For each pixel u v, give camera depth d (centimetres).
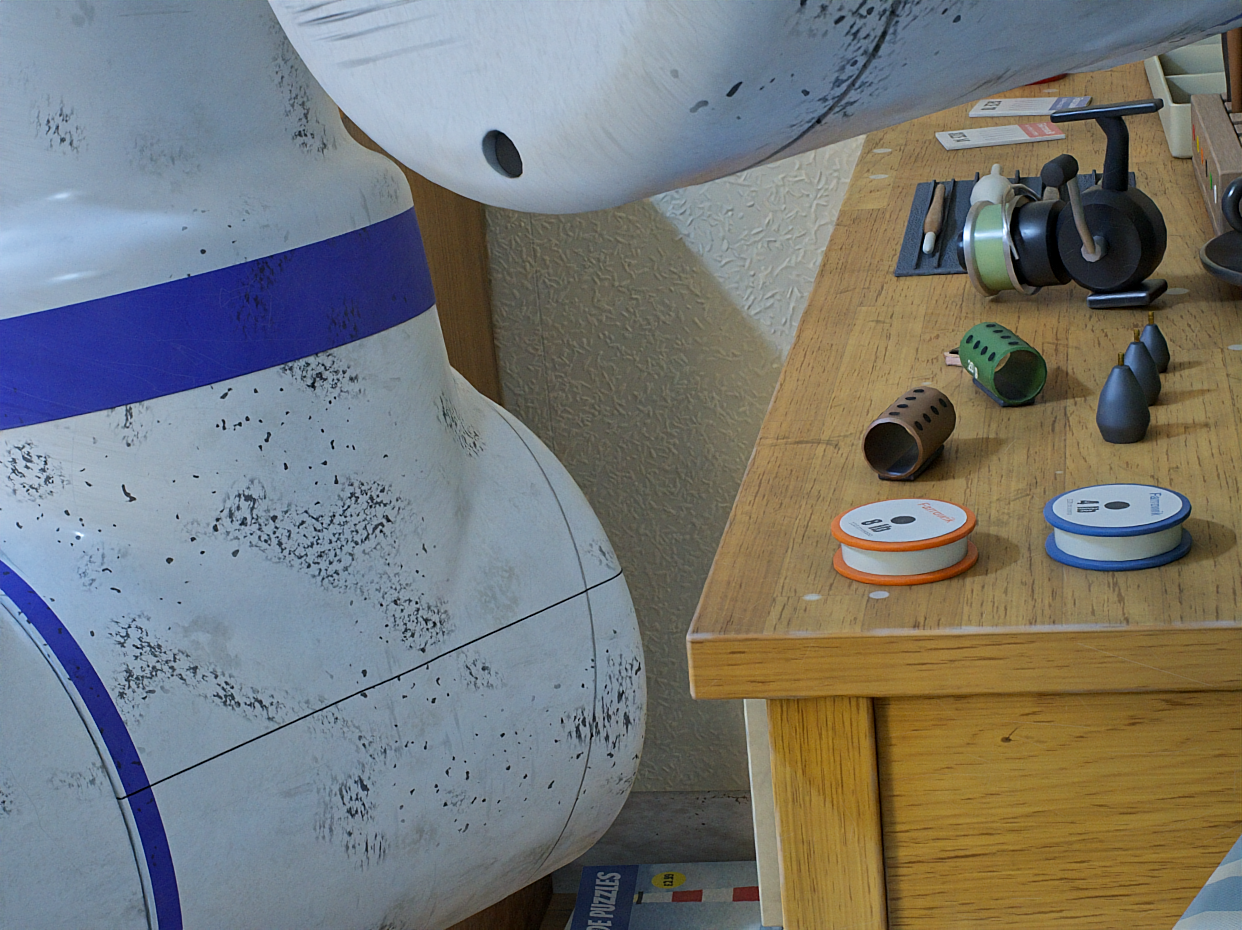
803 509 127.3
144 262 68.4
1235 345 146.1
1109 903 117.7
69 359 68.6
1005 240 155.1
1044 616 112.2
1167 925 117.6
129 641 68.3
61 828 65.4
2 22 68.5
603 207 33.6
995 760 116.5
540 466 77.9
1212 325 150.0
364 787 71.3
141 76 69.3
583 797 78.0
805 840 118.1
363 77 34.6
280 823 69.5
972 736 116.3
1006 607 113.5
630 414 255.6
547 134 32.6
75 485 69.3
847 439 136.7
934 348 150.6
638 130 31.9
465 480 75.6
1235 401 136.9
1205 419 134.7
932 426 130.2
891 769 117.3
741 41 30.9
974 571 117.8
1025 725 115.8
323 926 71.8
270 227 69.7
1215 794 115.4
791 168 245.9
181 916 67.7
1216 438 131.8
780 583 118.5
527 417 257.2
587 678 76.5
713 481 256.4
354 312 71.5
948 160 195.3
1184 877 116.8
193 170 70.0
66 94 68.9
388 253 72.9
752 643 113.5
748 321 251.0
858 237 176.1
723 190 247.5
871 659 112.9
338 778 70.7
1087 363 145.3
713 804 265.3
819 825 117.8
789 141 33.9
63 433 69.0
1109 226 152.8
